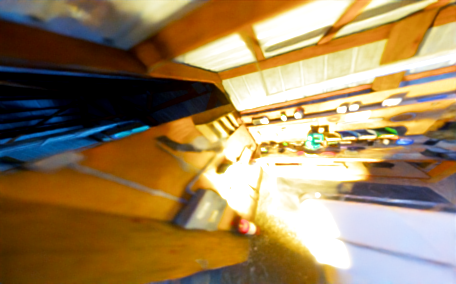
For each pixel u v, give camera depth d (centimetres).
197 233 76.6
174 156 74.2
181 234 67.4
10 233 29.7
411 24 83.8
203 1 44.2
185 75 98.6
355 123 156.2
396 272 49.1
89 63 47.8
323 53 115.4
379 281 48.4
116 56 57.0
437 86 106.7
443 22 85.8
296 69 134.3
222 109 152.5
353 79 73.2
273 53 123.3
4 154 274.1
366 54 110.9
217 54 98.8
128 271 45.9
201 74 121.2
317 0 54.6
